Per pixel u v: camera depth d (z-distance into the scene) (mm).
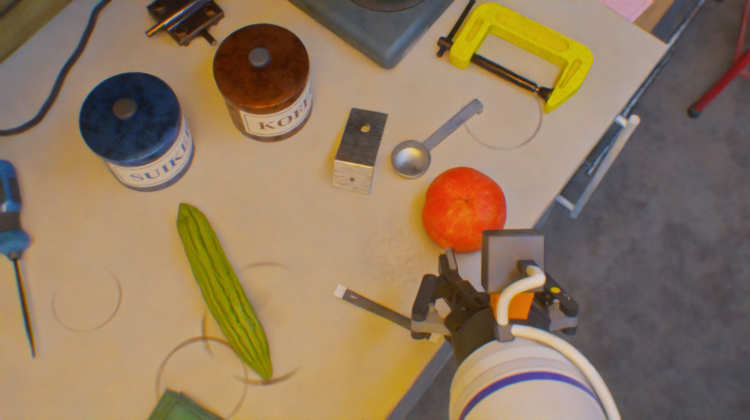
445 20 964
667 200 1857
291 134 895
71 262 841
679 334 1743
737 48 1809
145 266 842
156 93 817
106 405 790
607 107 927
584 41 959
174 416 761
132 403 791
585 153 906
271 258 849
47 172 878
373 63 939
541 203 881
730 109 1949
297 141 900
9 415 783
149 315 823
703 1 1302
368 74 934
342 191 879
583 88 935
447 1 938
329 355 814
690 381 1706
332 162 892
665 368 1715
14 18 898
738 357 1728
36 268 838
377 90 927
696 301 1771
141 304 827
